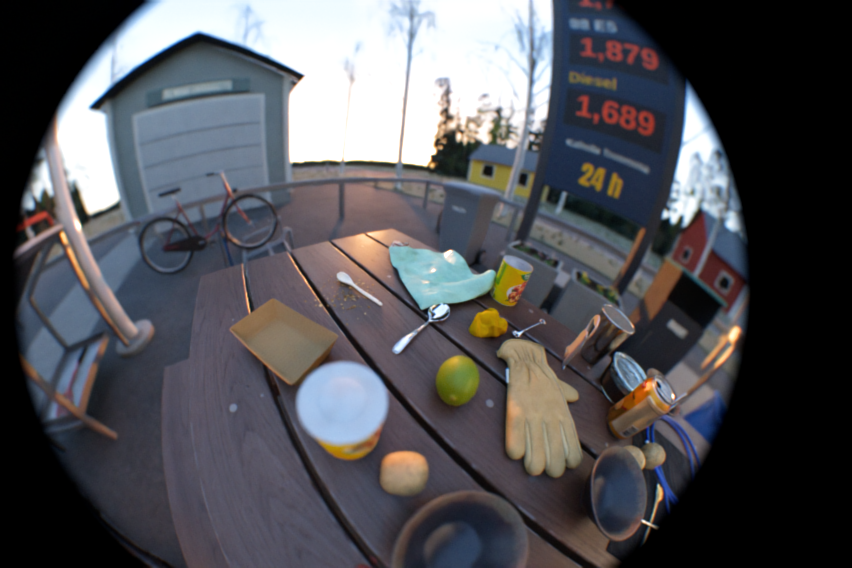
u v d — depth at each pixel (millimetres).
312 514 117
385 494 143
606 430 155
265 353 275
